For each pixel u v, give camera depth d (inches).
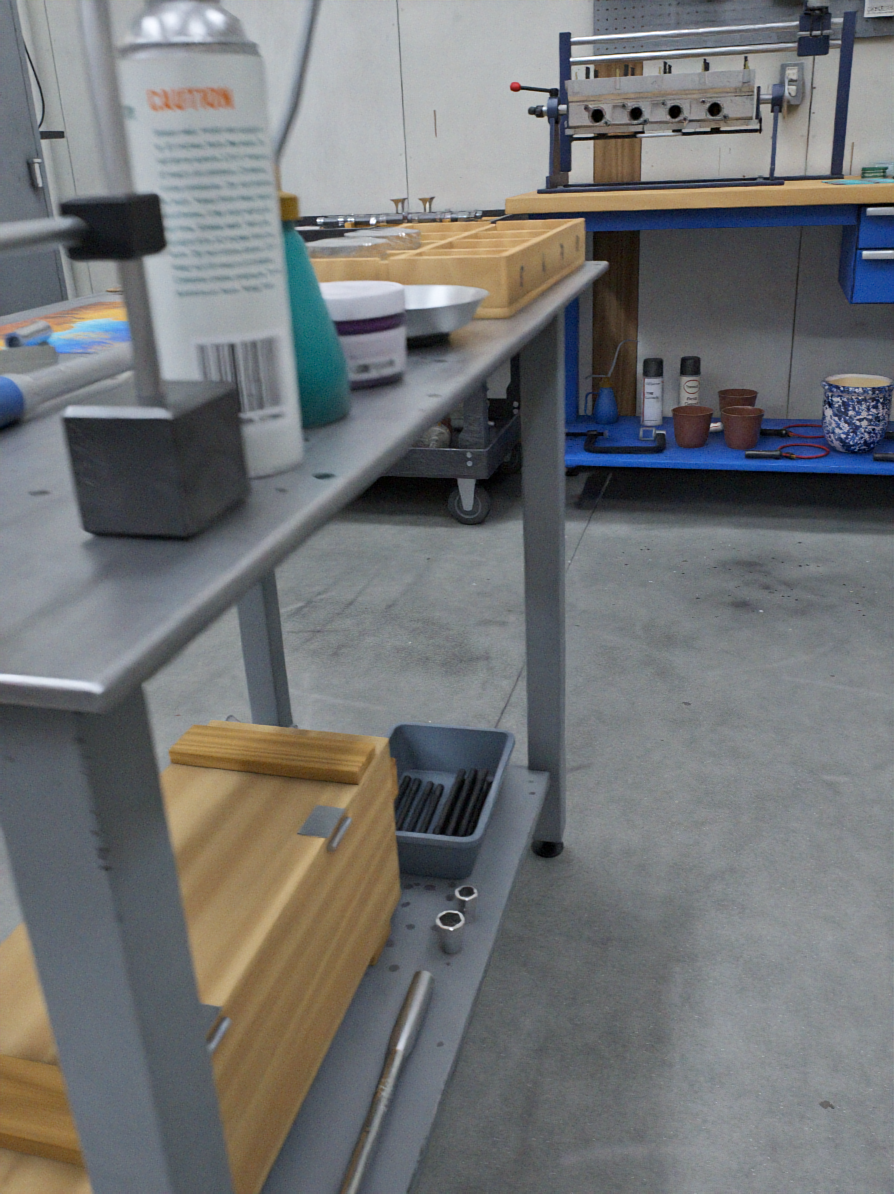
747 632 93.30
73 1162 28.09
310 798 43.82
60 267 119.94
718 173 124.63
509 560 112.11
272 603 64.49
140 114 18.10
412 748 62.88
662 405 129.66
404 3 126.51
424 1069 42.72
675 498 128.72
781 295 127.95
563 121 118.63
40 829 16.77
